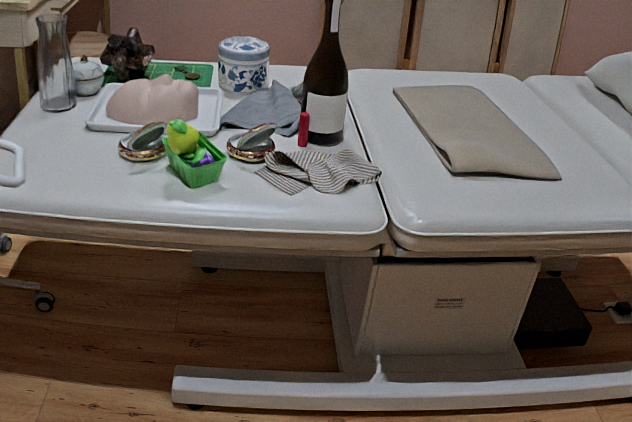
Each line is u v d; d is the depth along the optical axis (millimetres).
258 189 965
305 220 898
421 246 891
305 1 2642
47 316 1440
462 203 918
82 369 1280
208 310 1485
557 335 1252
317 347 1359
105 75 1423
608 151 1085
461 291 1158
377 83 1410
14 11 1570
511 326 1186
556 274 1561
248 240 908
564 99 1322
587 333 1246
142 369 1289
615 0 2515
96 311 1468
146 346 1359
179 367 1205
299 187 967
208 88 1314
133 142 1021
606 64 1311
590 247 880
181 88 1190
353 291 1313
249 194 951
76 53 2068
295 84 1397
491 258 1149
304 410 1181
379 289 1168
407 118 1224
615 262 1597
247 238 907
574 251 891
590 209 886
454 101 1259
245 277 1613
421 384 1144
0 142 660
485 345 1209
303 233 892
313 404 1140
